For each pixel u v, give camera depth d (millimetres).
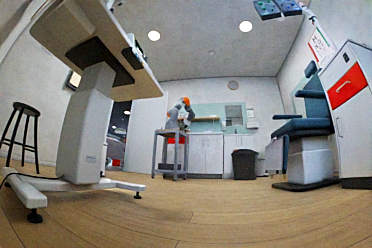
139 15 1878
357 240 91
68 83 1560
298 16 1487
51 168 1151
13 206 165
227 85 3435
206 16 1915
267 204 596
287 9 627
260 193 902
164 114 3314
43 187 314
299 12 595
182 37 2387
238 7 1669
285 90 2815
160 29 2200
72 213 326
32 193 196
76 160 463
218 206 647
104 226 312
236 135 2601
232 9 1725
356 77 370
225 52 2698
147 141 3212
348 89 453
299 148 963
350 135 461
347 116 486
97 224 312
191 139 2655
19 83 829
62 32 375
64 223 243
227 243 277
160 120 3292
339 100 549
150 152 3115
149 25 2101
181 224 415
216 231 356
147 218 444
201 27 2145
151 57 2925
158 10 1814
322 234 183
